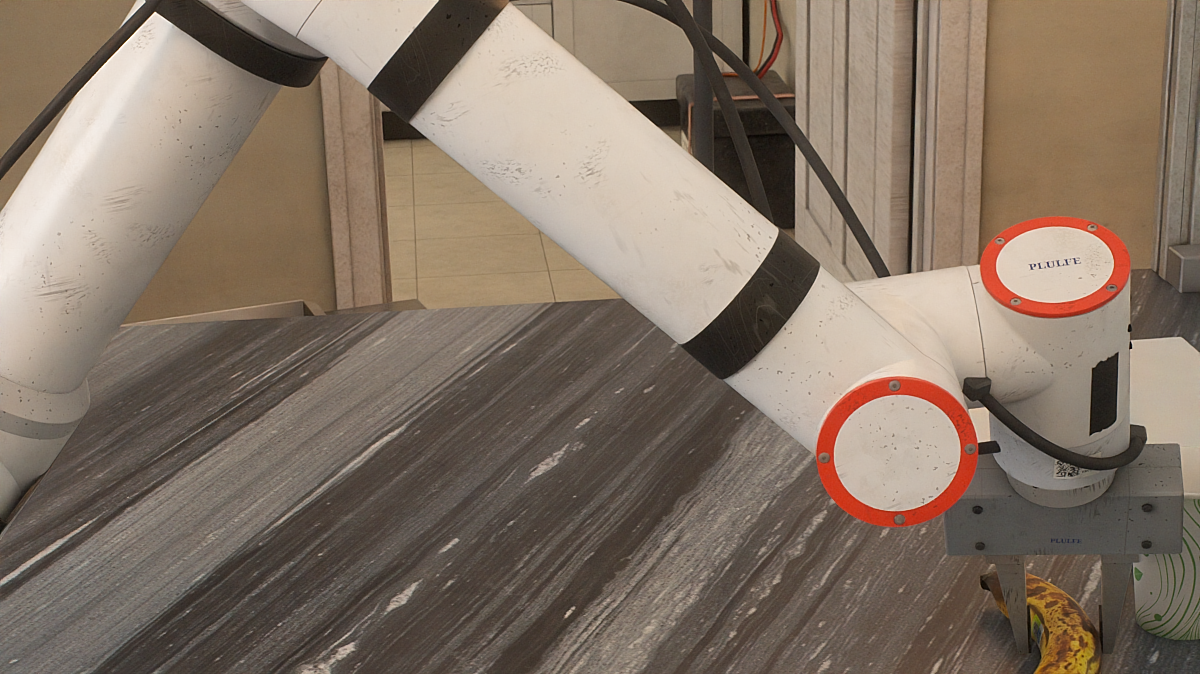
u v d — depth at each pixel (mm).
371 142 3422
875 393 1030
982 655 1370
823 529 1557
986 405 1145
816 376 1035
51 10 3315
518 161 1005
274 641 1415
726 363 1041
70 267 1171
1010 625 1408
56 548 1562
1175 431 1665
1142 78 3517
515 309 2046
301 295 3509
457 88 993
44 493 1658
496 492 1636
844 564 1501
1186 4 1983
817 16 4267
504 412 1793
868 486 1047
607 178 1007
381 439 1744
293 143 3422
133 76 1138
